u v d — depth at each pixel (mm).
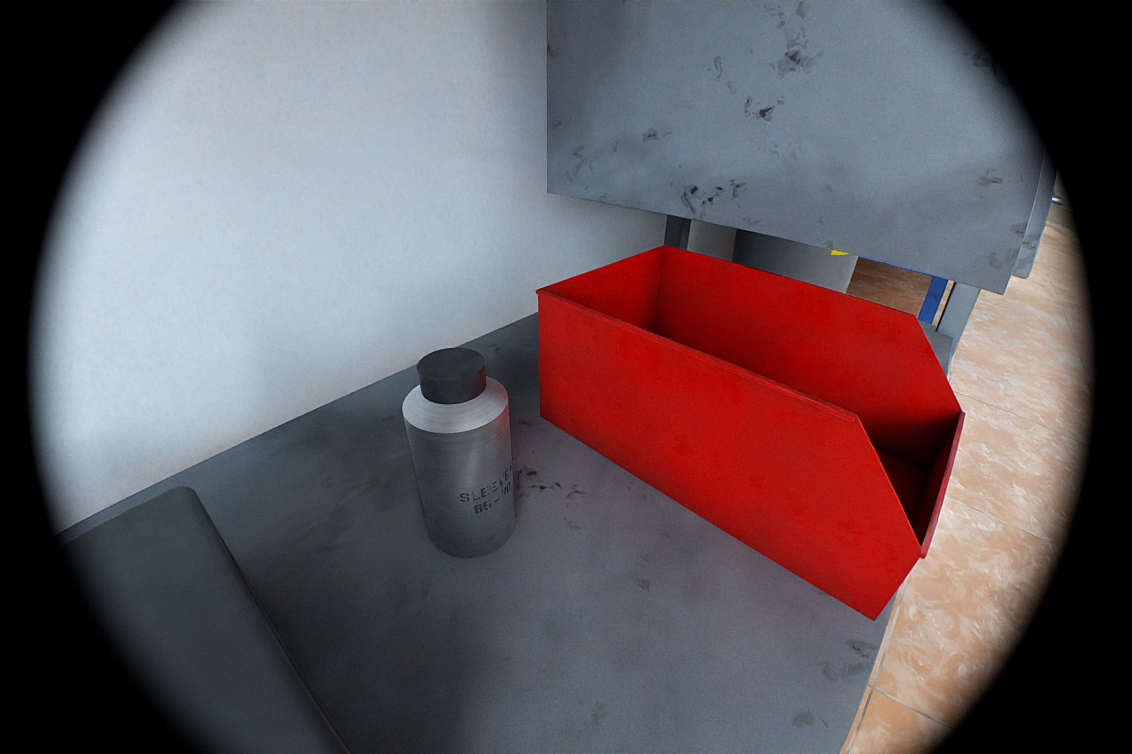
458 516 330
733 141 432
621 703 265
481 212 649
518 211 701
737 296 517
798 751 236
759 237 1051
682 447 378
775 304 489
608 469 441
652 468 413
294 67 410
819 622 306
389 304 591
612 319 378
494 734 249
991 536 614
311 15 401
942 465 351
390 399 537
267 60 390
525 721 256
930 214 346
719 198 464
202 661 181
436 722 253
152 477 437
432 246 609
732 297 522
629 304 554
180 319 415
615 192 544
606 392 420
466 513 329
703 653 291
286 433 480
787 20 357
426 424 294
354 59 449
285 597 318
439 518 336
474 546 349
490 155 625
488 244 680
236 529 368
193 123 365
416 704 262
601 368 413
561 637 302
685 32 417
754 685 272
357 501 402
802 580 337
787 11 354
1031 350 1137
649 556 358
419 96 518
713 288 535
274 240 459
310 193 469
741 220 458
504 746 244
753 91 401
